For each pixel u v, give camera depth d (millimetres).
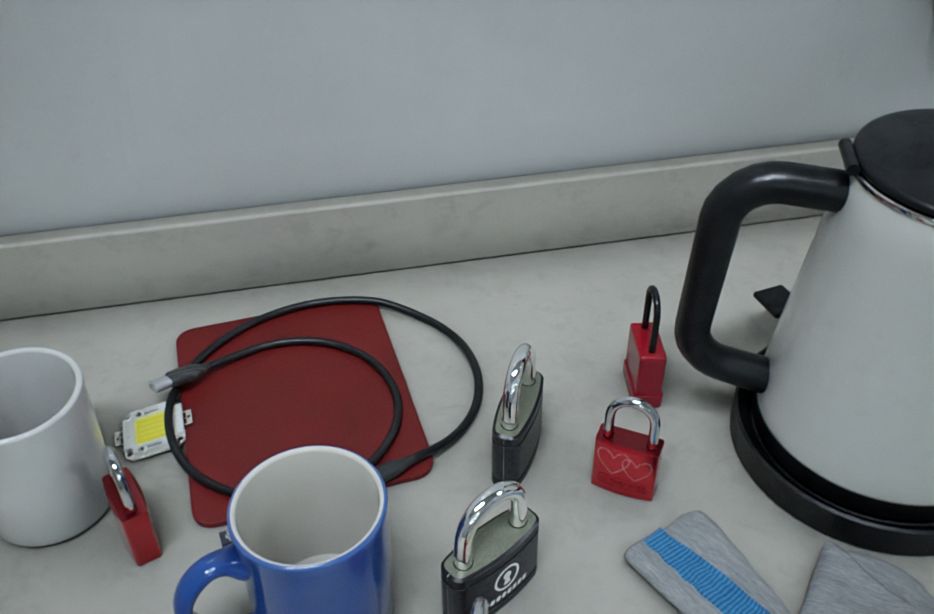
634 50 727
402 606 542
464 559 499
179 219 729
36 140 677
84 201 714
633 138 775
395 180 755
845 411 542
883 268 495
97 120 677
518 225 786
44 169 692
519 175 776
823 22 744
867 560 560
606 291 765
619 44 721
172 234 727
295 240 752
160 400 675
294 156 725
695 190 800
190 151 706
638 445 580
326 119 711
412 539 578
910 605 532
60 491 554
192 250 739
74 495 563
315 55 679
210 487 601
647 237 824
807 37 750
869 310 509
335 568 455
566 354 707
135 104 675
